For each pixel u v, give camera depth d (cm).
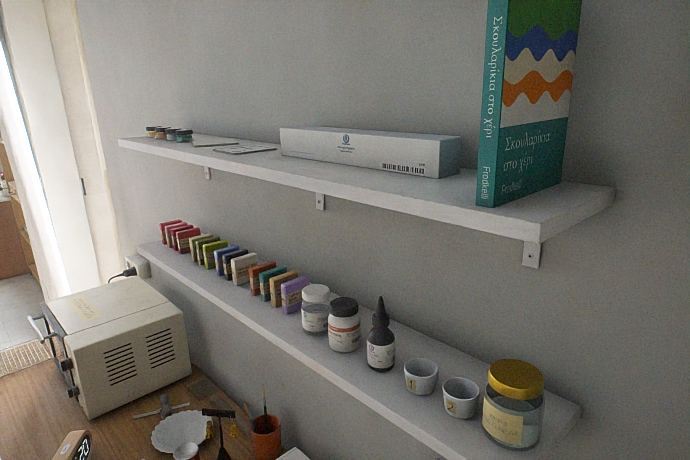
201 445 114.3
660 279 46.3
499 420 48.8
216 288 90.8
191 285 95.0
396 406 56.4
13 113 260.1
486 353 64.4
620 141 46.1
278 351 109.4
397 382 60.9
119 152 163.0
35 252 311.5
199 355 150.0
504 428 48.6
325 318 71.9
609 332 51.2
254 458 109.9
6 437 118.9
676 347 46.6
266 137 92.5
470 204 42.6
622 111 45.4
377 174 57.6
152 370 131.1
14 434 119.9
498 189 41.0
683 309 45.4
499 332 62.0
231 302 84.8
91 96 307.8
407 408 56.0
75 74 287.0
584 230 50.7
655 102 43.2
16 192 380.4
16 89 279.8
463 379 56.5
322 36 74.1
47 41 272.2
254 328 78.1
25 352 154.3
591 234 50.2
